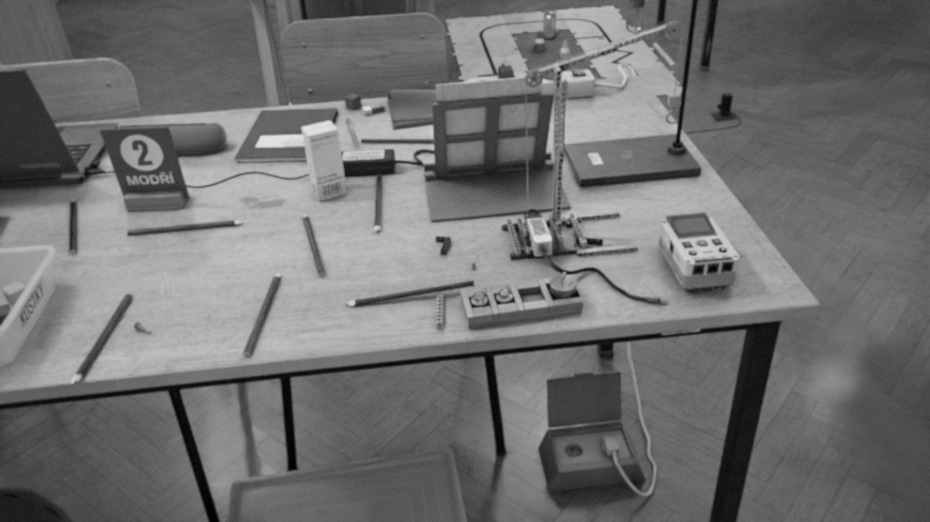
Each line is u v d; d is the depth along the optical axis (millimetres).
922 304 2180
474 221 1255
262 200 1340
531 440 1840
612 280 1112
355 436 1875
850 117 3128
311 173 1320
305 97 1818
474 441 1845
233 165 1448
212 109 3476
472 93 1213
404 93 1619
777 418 1864
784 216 2570
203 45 4153
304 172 1415
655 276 1115
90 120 1651
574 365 2040
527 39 4021
